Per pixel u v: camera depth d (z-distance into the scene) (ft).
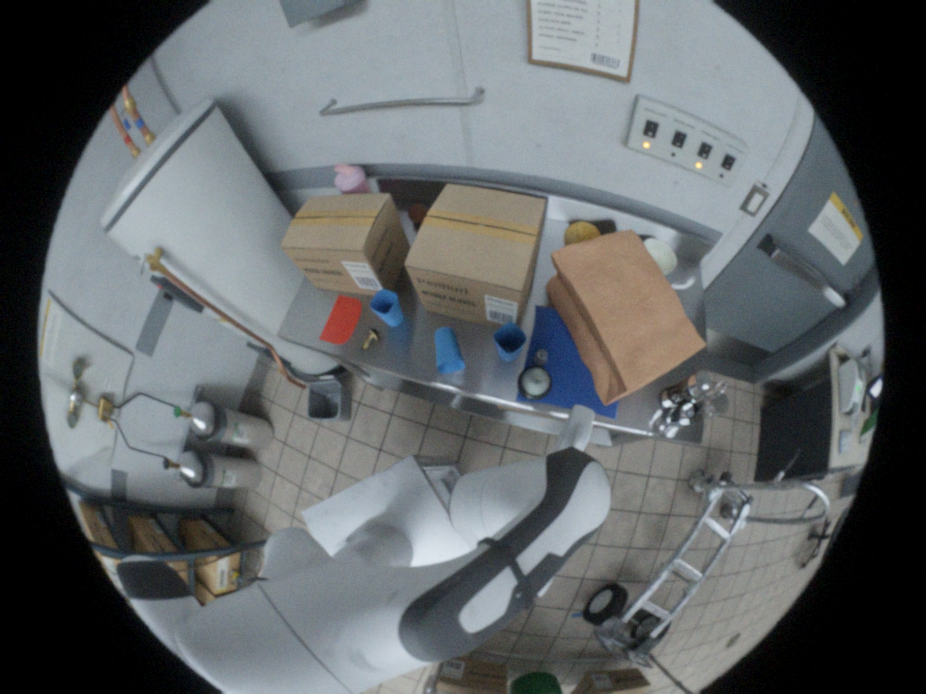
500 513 0.878
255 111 2.367
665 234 2.594
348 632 0.366
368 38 1.574
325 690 0.240
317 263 2.539
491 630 0.450
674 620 3.090
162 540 2.320
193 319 3.855
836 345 2.161
